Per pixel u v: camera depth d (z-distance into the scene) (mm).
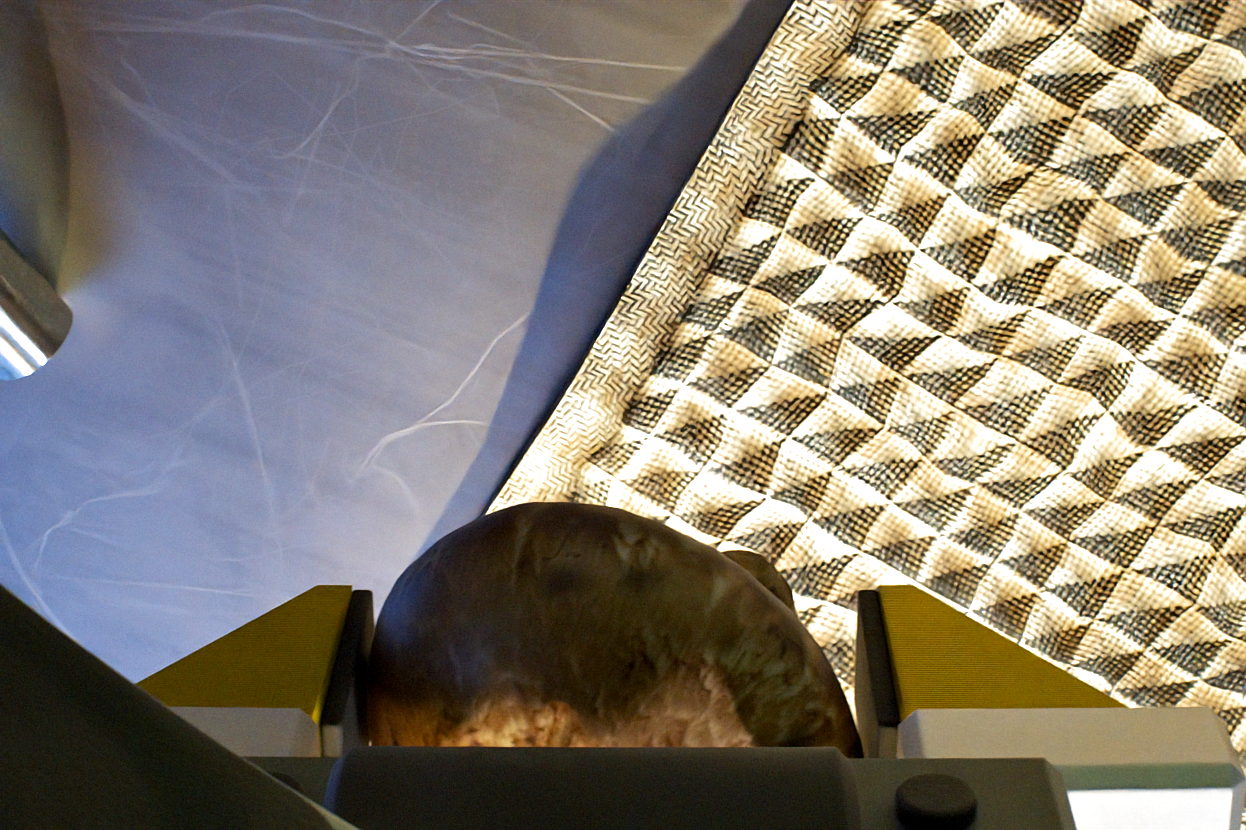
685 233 256
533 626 207
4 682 94
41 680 95
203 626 281
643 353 259
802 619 272
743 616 209
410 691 213
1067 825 176
